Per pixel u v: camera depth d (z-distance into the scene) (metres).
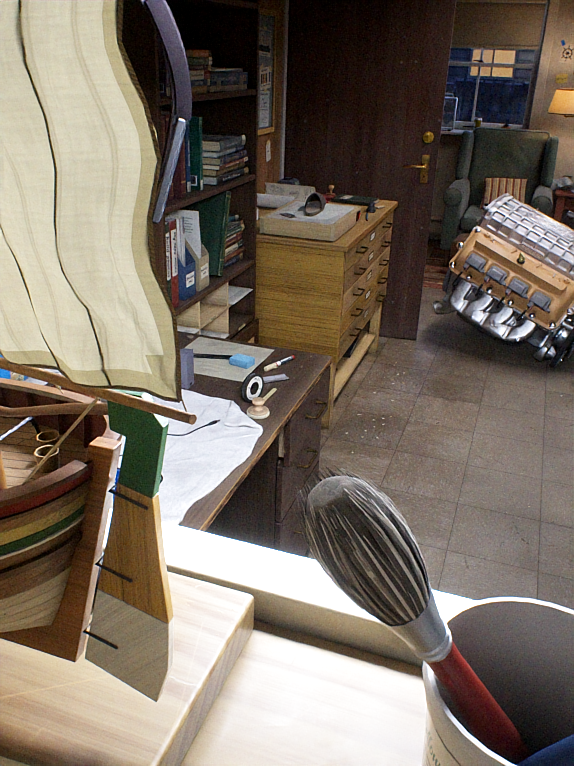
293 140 3.974
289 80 3.851
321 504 0.168
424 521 2.623
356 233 3.059
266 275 3.048
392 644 0.328
